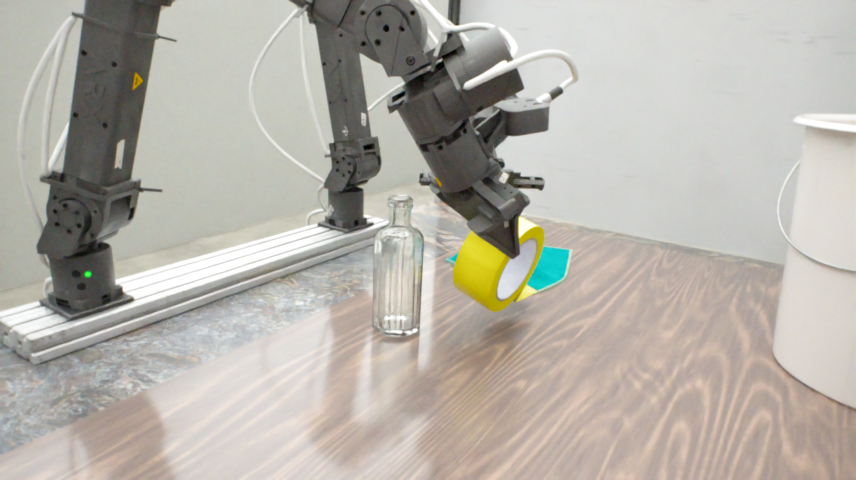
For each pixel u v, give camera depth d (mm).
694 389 579
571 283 850
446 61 511
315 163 4082
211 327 671
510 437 492
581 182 1168
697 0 980
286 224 3743
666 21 1013
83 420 490
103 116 557
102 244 647
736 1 952
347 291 792
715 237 1050
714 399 563
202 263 787
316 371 582
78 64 545
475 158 555
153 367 581
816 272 570
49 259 611
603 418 524
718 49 981
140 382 554
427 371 591
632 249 1025
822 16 886
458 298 778
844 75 887
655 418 528
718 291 844
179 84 3078
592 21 1084
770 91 952
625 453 478
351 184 956
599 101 1108
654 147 1070
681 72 1017
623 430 508
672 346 668
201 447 463
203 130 3258
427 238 1046
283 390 546
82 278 613
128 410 506
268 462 449
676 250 1039
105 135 562
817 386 583
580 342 668
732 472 461
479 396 550
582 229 1149
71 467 435
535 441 488
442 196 638
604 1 1062
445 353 629
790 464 474
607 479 447
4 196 2495
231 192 3511
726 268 946
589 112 1125
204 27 3134
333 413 514
